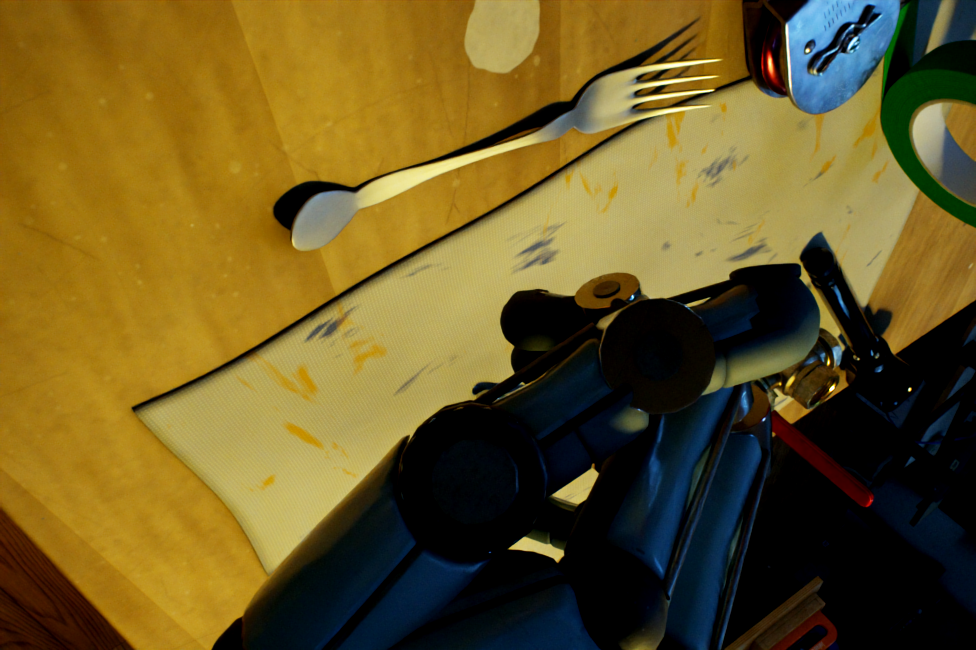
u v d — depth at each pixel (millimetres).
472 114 305
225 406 323
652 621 115
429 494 120
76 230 244
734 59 375
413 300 348
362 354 352
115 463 311
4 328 251
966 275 788
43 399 275
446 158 309
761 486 163
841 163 496
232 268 286
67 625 1673
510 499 120
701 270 478
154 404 302
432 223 328
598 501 129
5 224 231
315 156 277
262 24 238
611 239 406
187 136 246
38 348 262
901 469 3967
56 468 296
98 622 1724
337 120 273
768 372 130
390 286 335
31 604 1575
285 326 317
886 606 3909
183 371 302
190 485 342
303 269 305
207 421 323
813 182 490
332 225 293
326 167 282
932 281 740
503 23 287
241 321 303
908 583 3983
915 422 3699
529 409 126
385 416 389
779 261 531
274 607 119
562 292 410
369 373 363
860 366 666
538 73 311
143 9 217
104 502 320
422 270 340
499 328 398
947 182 484
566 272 401
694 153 400
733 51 370
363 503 123
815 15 344
